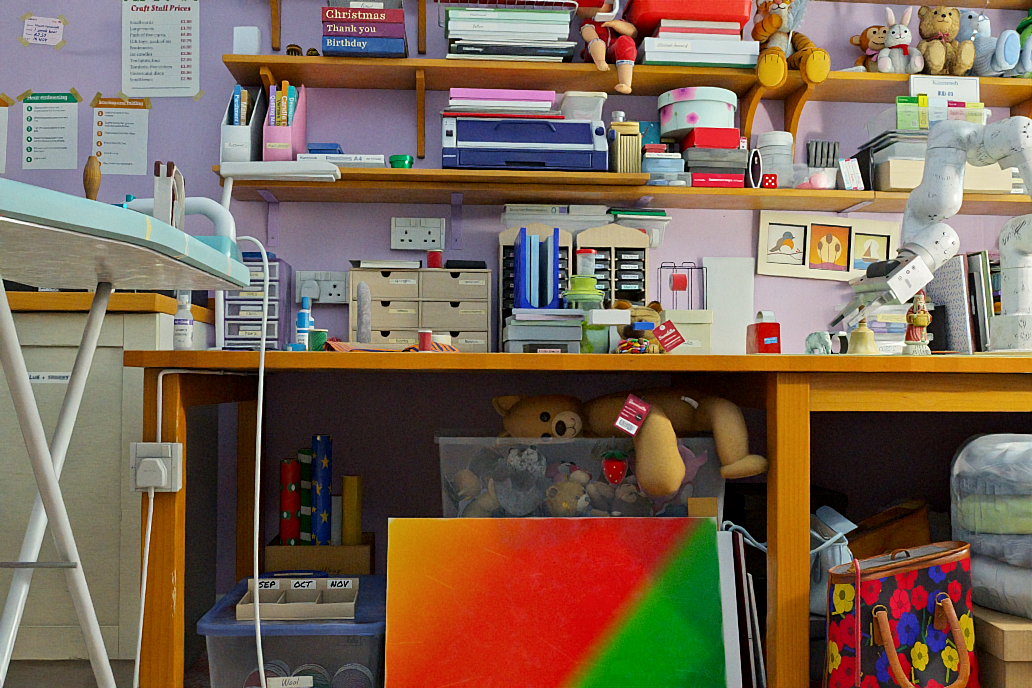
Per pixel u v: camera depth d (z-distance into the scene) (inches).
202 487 99.63
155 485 68.13
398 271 100.51
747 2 101.85
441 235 107.52
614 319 82.46
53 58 106.76
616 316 82.48
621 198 104.89
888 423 111.60
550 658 73.34
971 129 78.60
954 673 69.50
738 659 74.33
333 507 99.77
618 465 75.45
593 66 101.97
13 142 106.14
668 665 73.75
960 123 78.44
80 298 82.12
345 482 96.43
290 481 95.80
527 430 79.55
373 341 99.88
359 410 107.63
